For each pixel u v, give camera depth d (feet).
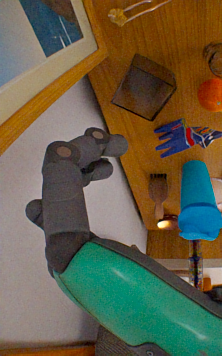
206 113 1.283
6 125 0.572
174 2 0.842
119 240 1.753
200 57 1.019
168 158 1.653
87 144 0.456
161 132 1.415
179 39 0.968
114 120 1.456
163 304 0.242
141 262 0.275
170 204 2.147
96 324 1.172
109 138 0.507
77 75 0.844
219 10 0.834
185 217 1.271
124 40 1.020
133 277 0.254
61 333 0.826
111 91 1.282
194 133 1.202
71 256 0.284
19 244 0.679
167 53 1.038
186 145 1.241
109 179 1.630
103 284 0.252
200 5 0.833
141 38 0.998
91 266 0.264
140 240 2.548
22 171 0.733
